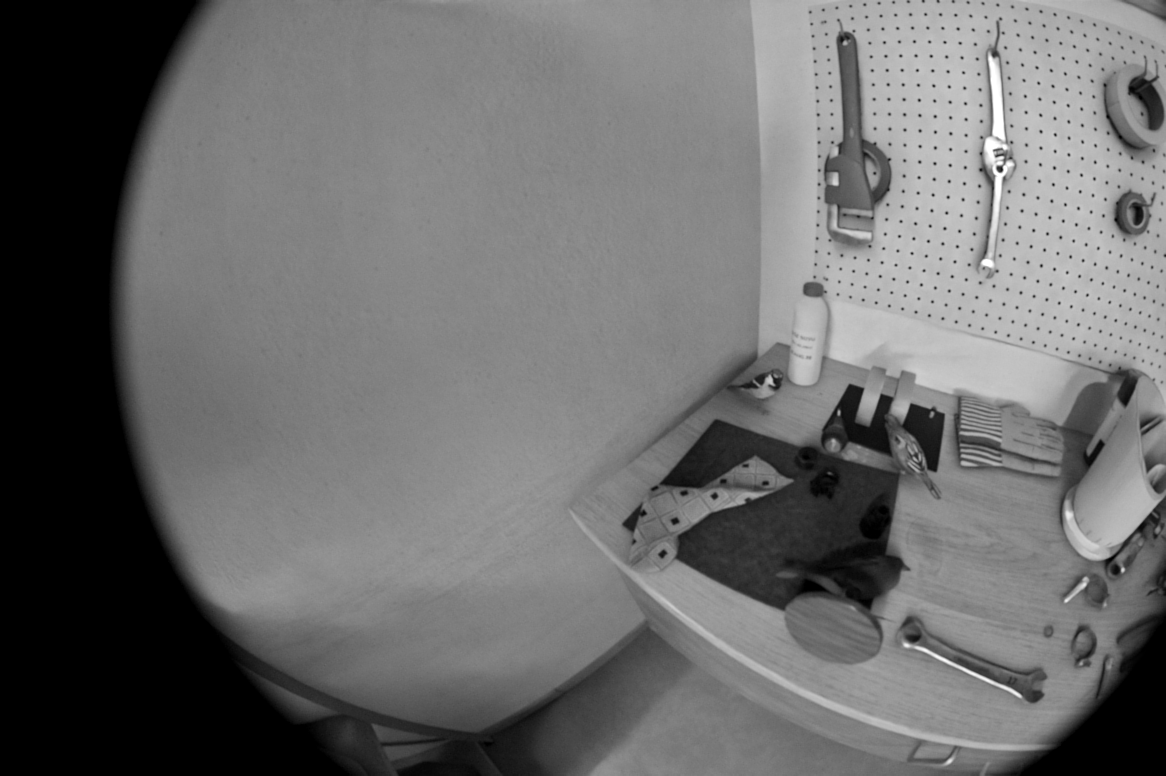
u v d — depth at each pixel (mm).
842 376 593
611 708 461
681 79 415
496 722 309
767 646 196
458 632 279
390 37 148
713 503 344
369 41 135
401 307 229
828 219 471
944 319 455
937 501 304
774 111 558
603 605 551
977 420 377
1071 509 183
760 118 583
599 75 322
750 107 557
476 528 312
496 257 294
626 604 624
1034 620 104
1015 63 234
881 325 561
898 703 104
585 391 418
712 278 579
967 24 256
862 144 434
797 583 253
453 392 281
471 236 270
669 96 408
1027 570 162
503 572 347
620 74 342
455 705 236
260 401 118
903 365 550
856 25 374
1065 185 248
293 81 95
